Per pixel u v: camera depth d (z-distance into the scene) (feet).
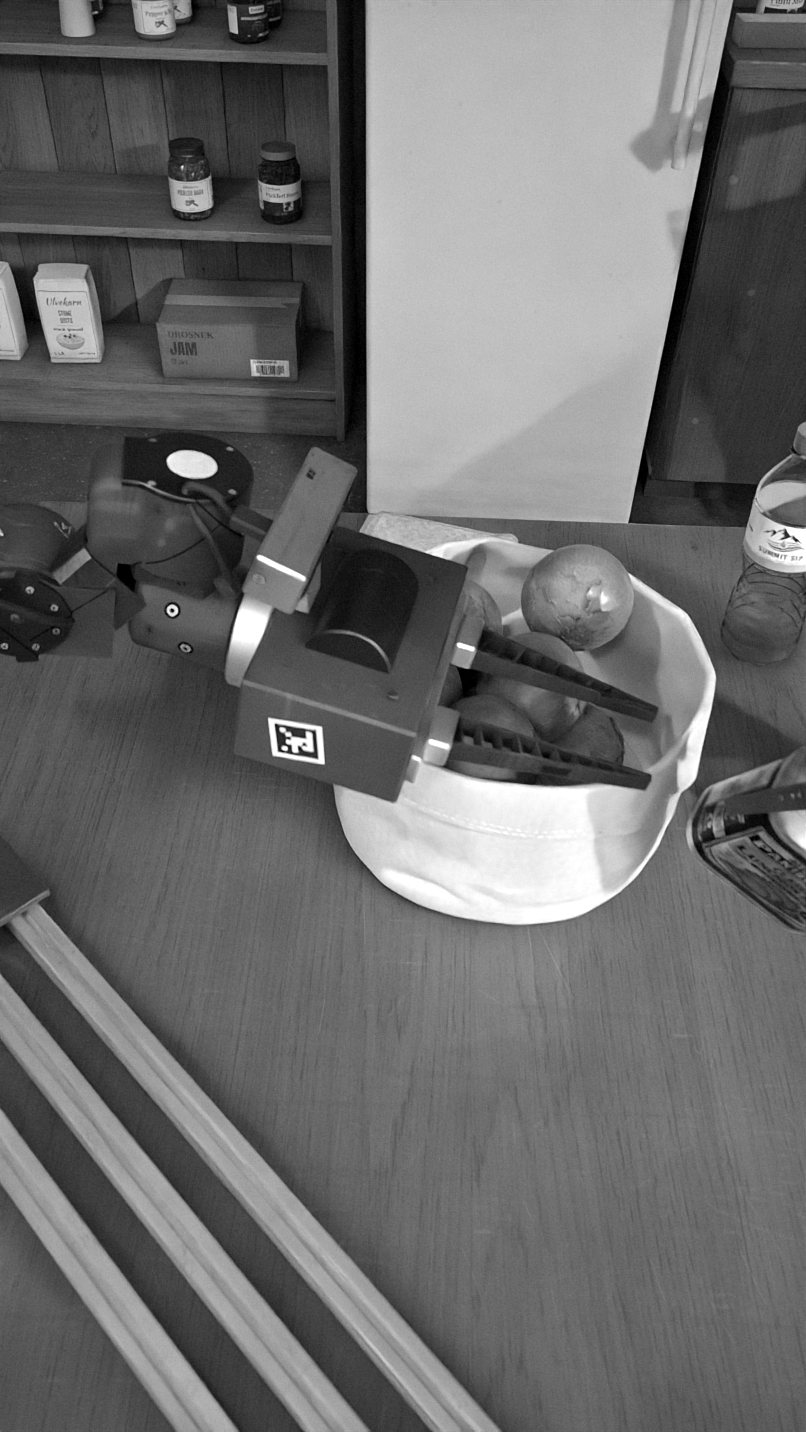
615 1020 2.228
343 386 7.968
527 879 2.248
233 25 6.523
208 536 1.661
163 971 2.291
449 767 2.156
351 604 1.750
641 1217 1.959
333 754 1.754
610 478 7.088
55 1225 1.880
